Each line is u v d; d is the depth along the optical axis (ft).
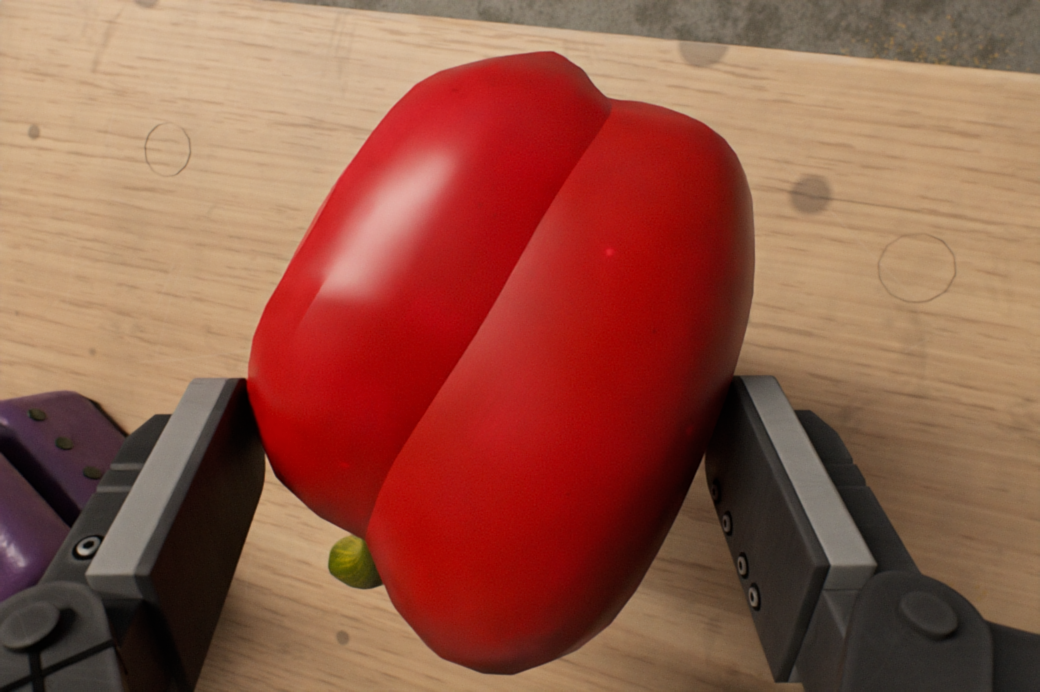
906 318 0.669
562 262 0.307
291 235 0.827
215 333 0.858
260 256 0.838
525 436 0.297
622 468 0.301
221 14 0.836
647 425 0.304
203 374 0.865
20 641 0.227
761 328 0.702
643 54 0.718
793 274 0.692
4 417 0.791
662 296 0.307
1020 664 0.249
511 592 0.306
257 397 0.338
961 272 0.656
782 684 0.712
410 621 0.337
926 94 0.656
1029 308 0.643
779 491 0.299
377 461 0.316
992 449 0.656
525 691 0.781
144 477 0.297
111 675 0.224
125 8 0.869
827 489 0.297
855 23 3.346
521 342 0.304
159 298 0.876
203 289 0.860
